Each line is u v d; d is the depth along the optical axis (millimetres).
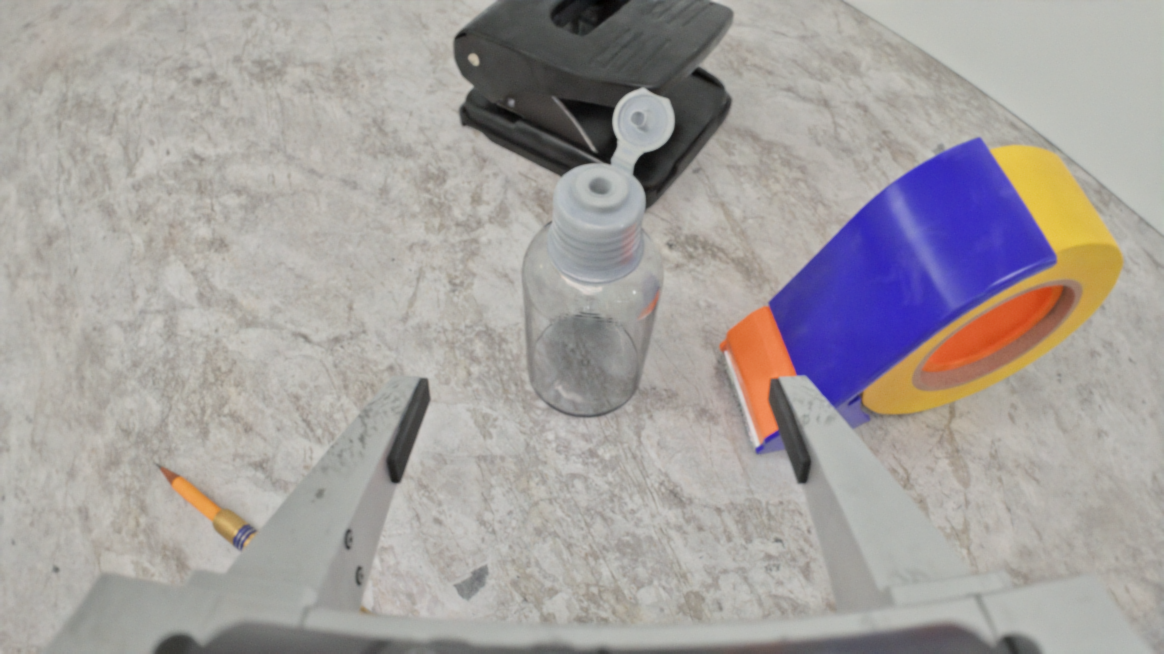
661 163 368
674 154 373
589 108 384
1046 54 394
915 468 294
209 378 301
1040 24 385
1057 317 263
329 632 53
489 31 340
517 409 303
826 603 260
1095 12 349
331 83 416
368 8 463
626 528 276
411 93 411
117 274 330
